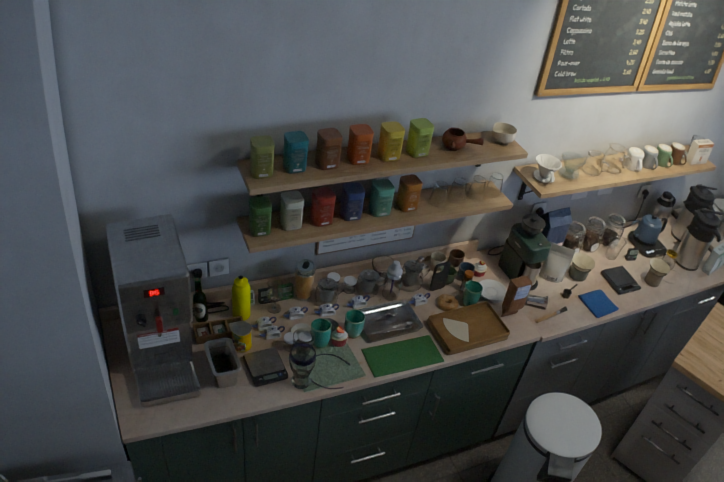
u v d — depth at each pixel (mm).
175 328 2284
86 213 2225
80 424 2012
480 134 2700
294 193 2450
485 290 2933
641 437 3159
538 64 2607
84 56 1872
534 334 2783
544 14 2453
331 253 2834
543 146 2929
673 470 3071
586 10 2504
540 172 2852
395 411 2741
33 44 1232
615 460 3375
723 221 3534
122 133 2093
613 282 3108
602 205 3402
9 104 1288
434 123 2597
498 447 3385
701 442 2885
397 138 2393
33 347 1733
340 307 2777
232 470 2563
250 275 2730
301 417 2497
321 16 2113
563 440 2626
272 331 2581
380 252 2950
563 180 2897
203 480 2533
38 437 1974
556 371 3115
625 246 3392
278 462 2653
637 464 3282
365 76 2332
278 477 2735
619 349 3268
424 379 2664
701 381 2754
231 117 2225
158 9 1878
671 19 2716
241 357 2502
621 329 3126
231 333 2547
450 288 2949
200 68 2062
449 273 2990
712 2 2746
